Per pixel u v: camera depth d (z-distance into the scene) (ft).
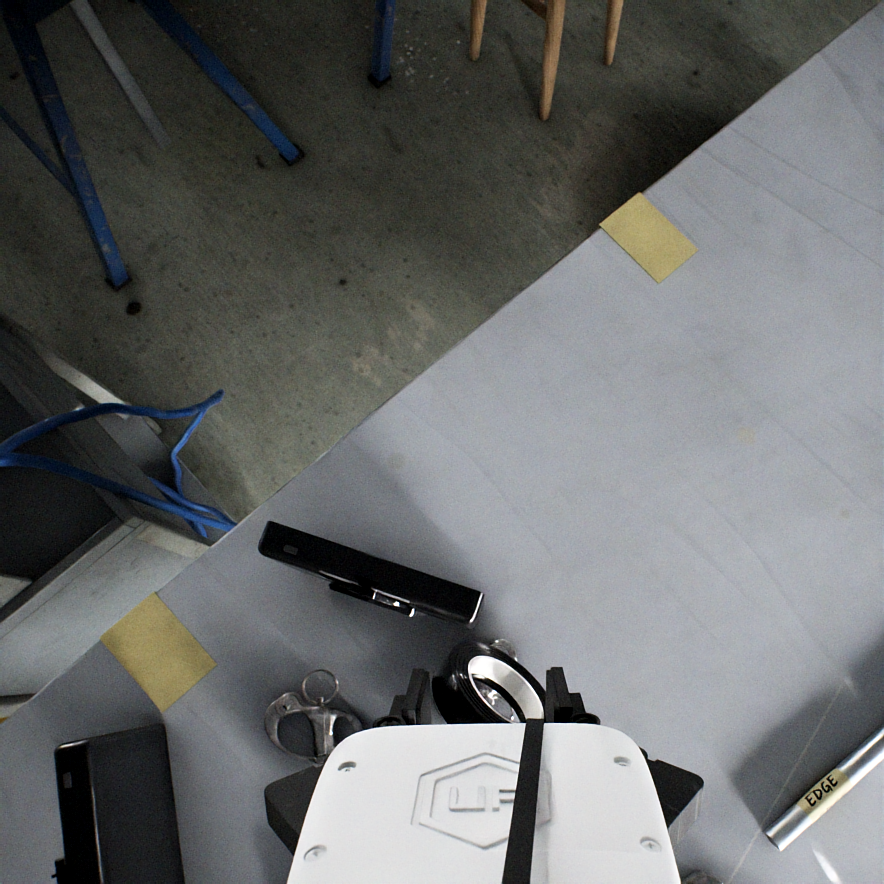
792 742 1.479
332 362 4.105
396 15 4.556
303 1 4.518
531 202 4.395
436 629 1.459
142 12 4.409
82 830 1.081
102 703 1.380
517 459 1.536
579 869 0.468
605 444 1.559
